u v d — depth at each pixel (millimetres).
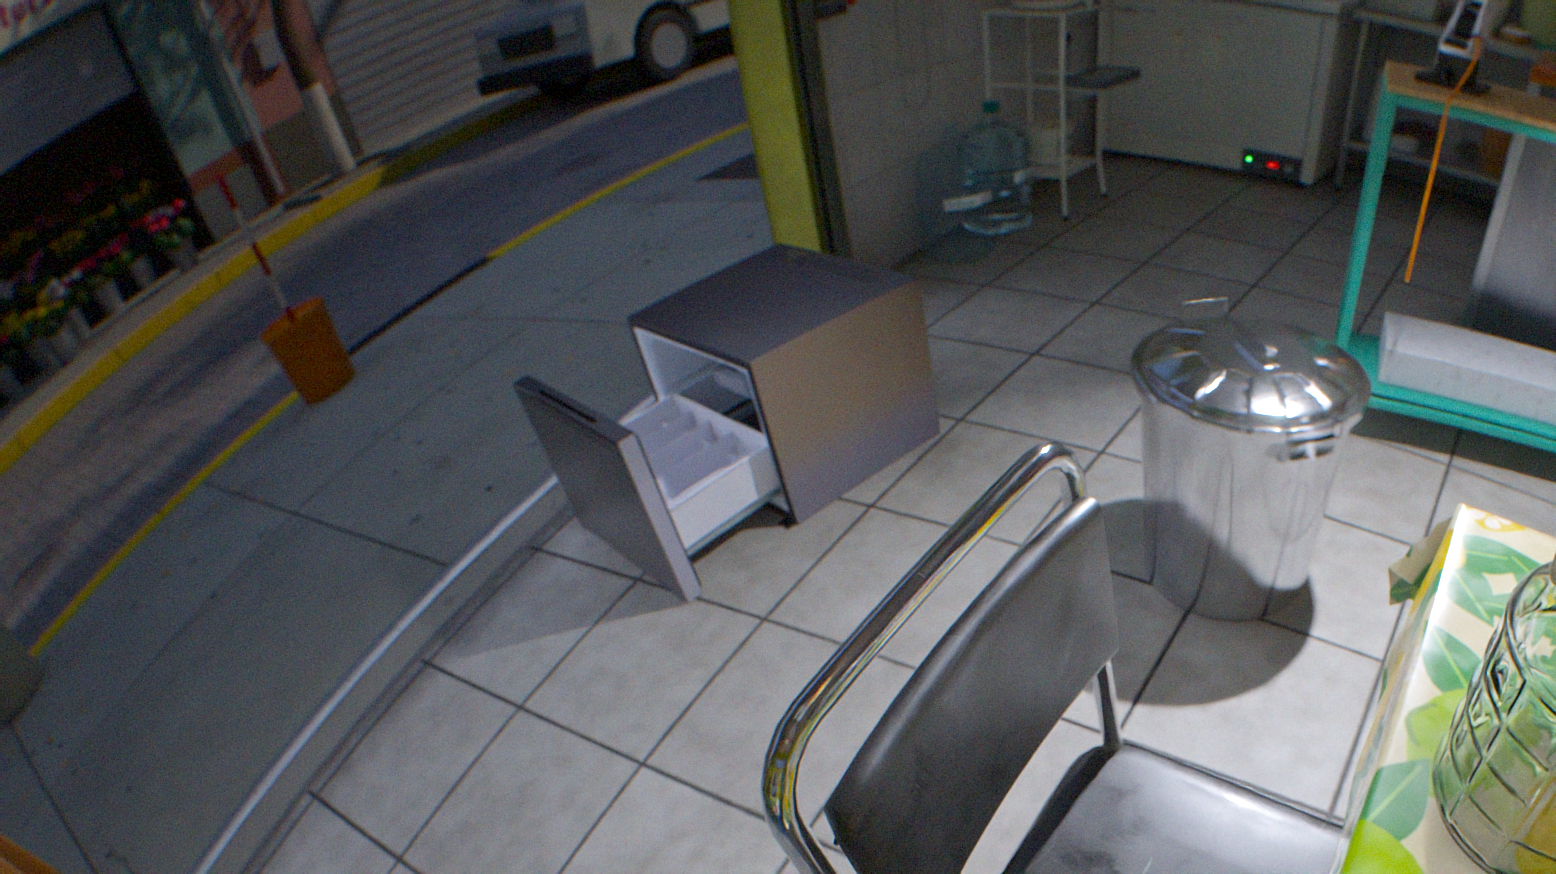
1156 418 1347
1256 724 1550
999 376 2130
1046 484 1879
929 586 526
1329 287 2568
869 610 1650
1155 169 3200
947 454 1930
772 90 1760
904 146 2276
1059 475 642
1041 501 1845
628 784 1415
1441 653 631
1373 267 2708
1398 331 1921
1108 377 2145
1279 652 1644
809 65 1689
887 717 527
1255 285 2530
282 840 1303
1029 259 2572
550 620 1620
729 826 1384
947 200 2310
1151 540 1612
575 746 1452
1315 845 888
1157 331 1408
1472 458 2062
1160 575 1654
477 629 1605
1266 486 1374
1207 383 1268
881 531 1775
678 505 1532
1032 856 865
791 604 1653
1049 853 865
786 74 1711
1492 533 715
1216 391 1265
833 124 1959
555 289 2585
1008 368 2155
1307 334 1385
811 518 1795
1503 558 698
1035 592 620
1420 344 1893
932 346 2218
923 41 1931
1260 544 1495
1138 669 1600
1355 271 1660
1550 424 1928
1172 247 2675
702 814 1392
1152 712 1550
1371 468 1992
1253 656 1635
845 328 1548
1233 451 1312
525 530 1781
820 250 2208
